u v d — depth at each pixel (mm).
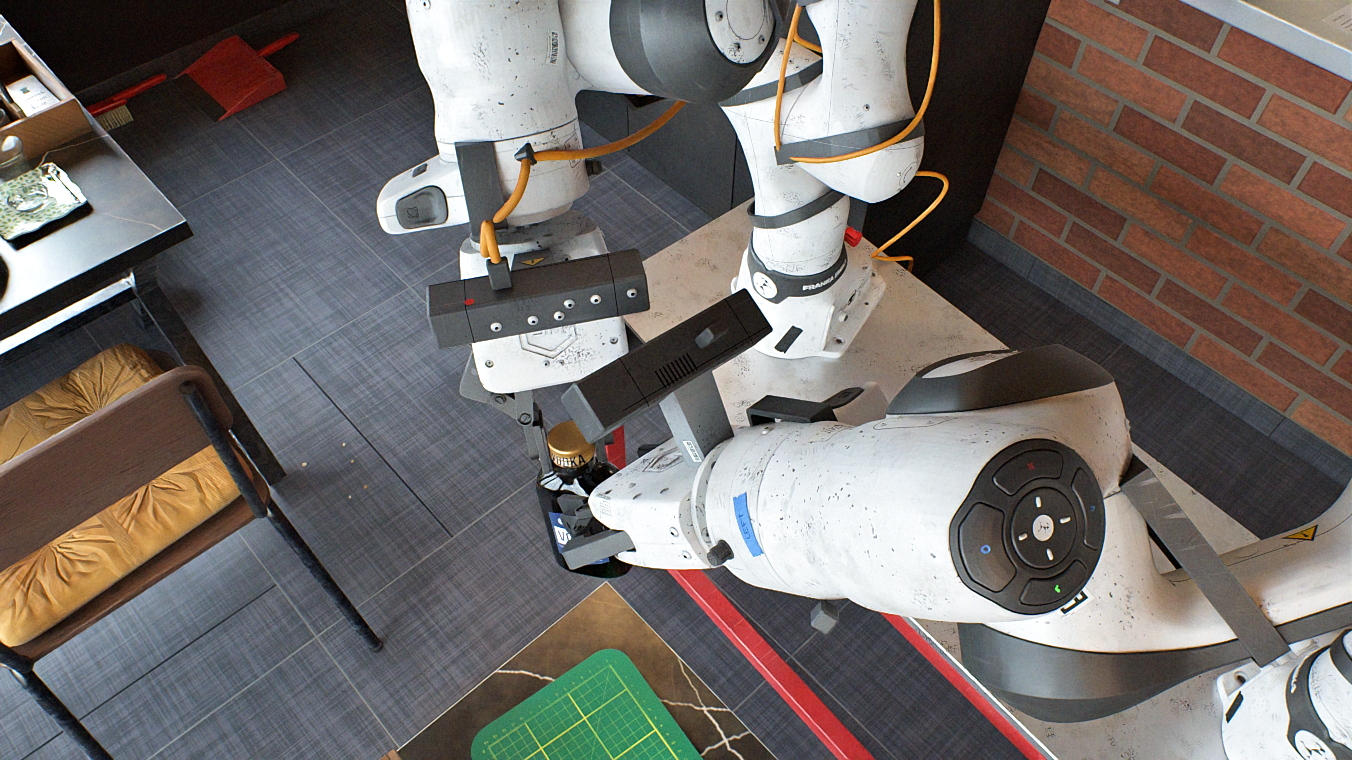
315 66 2846
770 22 587
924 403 467
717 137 2168
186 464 1469
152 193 1451
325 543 1943
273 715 1742
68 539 1400
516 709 1003
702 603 1664
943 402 458
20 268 1360
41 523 1167
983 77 1936
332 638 1827
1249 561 490
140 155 2613
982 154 2169
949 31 1728
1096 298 2250
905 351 1336
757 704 1761
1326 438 2010
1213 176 1884
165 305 1872
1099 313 2267
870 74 1005
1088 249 2196
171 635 1828
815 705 1551
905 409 476
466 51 568
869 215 1958
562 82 611
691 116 2198
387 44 2911
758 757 980
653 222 2480
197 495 1438
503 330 577
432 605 1868
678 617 1857
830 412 506
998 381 456
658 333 1351
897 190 1059
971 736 1731
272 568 1910
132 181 1466
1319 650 944
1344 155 1690
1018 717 1044
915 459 410
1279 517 1995
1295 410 2031
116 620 1845
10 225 1398
